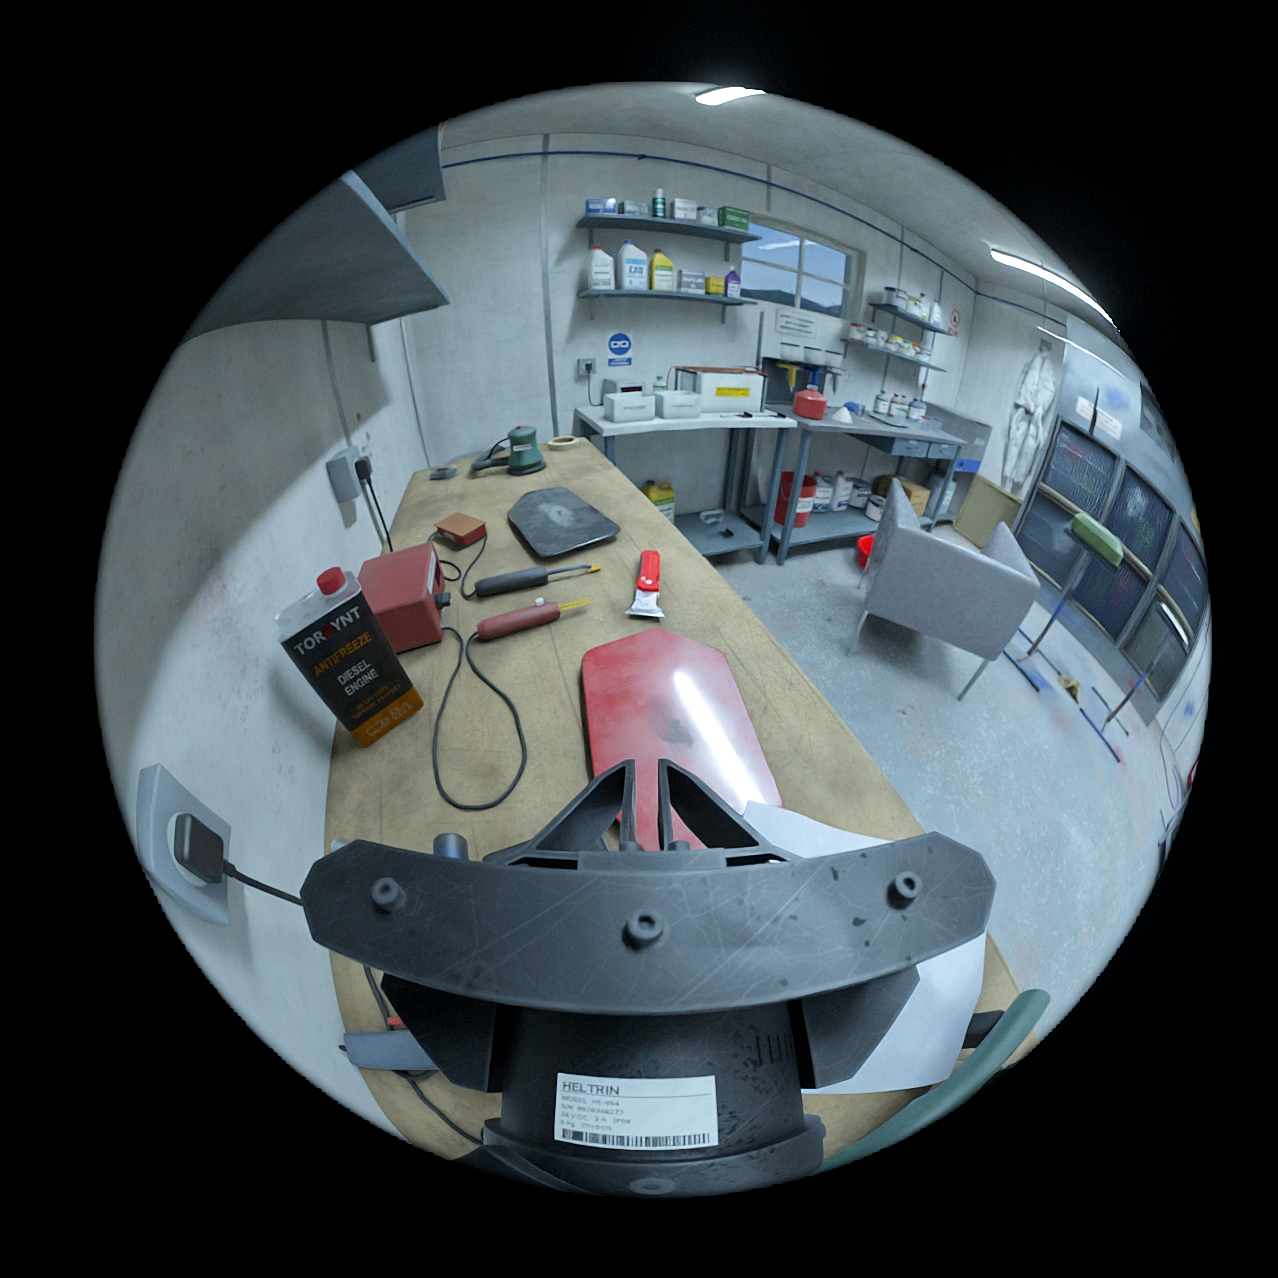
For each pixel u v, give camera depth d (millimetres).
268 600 328
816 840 344
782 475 2375
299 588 406
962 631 1365
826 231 1390
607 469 1071
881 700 1593
